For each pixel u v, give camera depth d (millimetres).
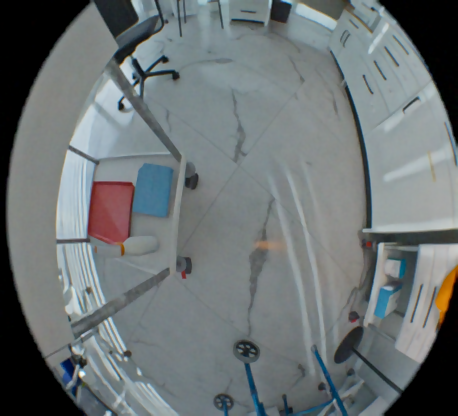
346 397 309
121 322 643
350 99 757
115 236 475
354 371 523
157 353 630
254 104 757
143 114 234
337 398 200
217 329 655
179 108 757
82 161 741
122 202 486
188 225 700
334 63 830
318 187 717
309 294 670
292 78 784
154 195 459
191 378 615
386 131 422
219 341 648
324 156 733
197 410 568
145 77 684
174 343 642
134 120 757
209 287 676
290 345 642
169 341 643
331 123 755
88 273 666
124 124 756
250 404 585
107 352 550
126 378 576
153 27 341
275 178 720
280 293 673
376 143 530
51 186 57
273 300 670
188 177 608
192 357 635
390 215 446
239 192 714
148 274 678
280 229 699
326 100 772
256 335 652
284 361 630
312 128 748
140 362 613
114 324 638
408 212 311
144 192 461
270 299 670
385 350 335
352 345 586
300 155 731
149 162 501
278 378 615
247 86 770
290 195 713
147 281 317
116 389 526
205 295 672
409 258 423
